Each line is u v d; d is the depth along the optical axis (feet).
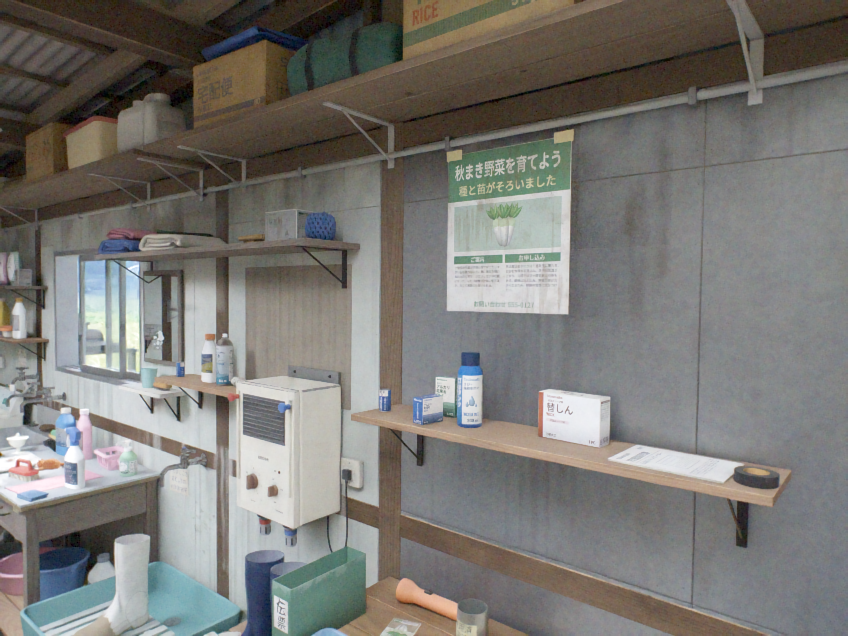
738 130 3.790
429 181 5.416
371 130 6.130
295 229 5.867
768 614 3.743
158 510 8.874
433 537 5.471
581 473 4.529
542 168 4.666
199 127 6.071
